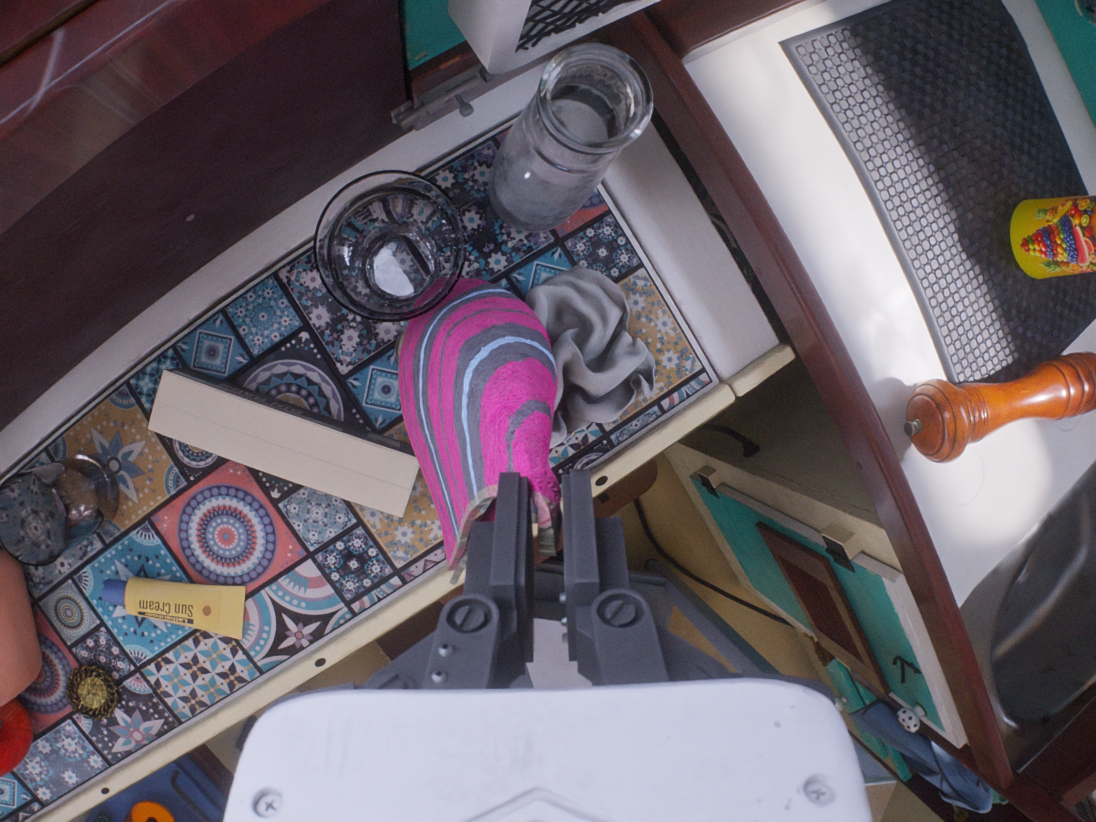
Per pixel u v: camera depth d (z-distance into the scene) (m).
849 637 0.902
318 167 0.461
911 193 0.565
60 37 0.177
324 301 0.530
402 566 0.561
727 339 0.587
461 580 0.553
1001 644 0.810
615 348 0.553
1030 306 0.600
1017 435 0.614
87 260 0.333
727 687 0.108
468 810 0.091
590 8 0.340
